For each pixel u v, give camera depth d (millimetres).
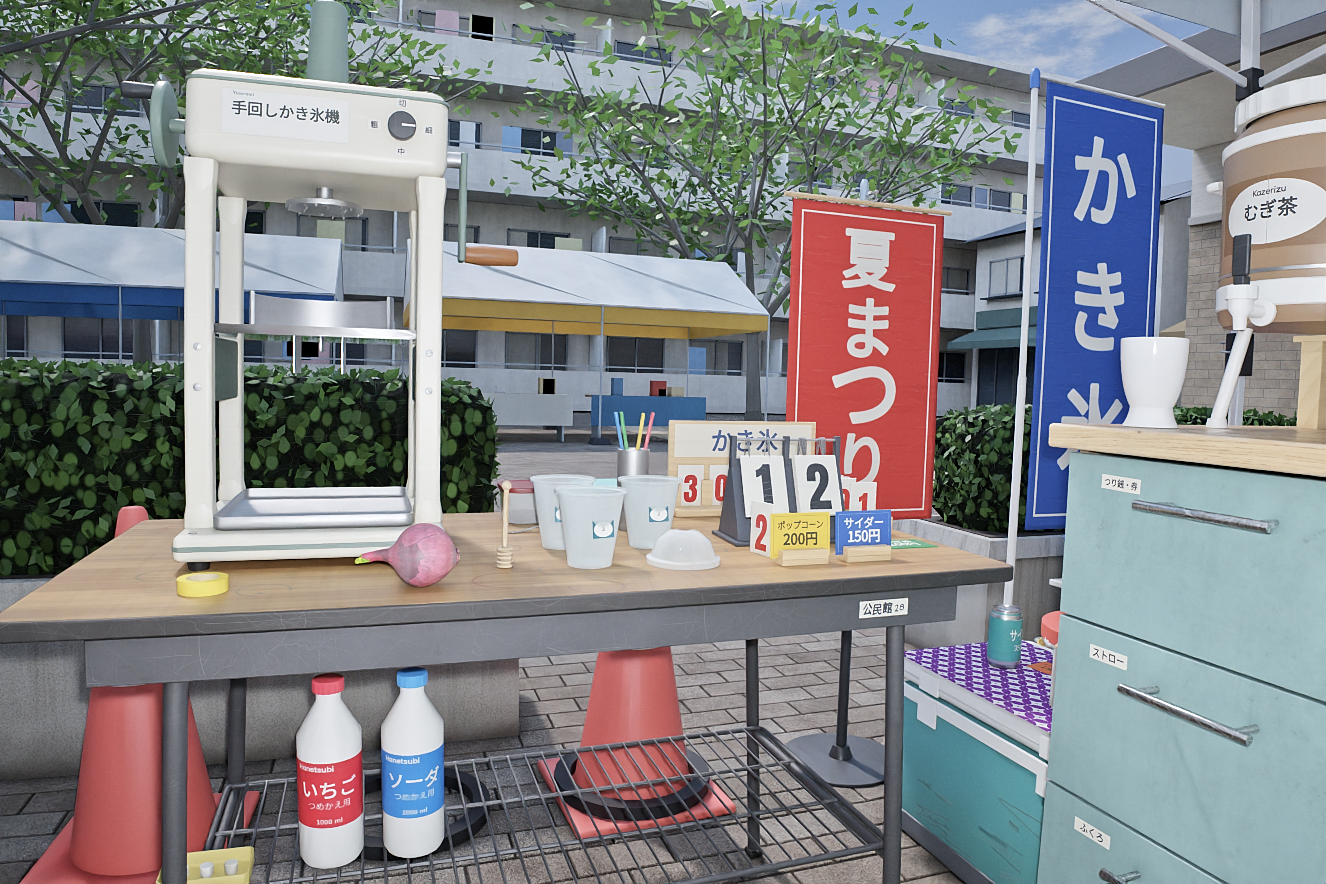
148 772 1484
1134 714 1014
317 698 1097
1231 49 4545
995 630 1685
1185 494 952
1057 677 1136
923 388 2063
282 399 2007
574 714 2349
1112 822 1039
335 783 1081
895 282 2015
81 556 1877
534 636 954
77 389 1858
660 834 1727
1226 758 894
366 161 1059
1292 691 835
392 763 1113
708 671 2736
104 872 1444
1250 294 956
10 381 1829
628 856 1640
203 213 1001
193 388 1010
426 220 1090
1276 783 839
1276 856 834
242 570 998
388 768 1117
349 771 1094
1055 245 2215
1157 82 5021
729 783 1961
